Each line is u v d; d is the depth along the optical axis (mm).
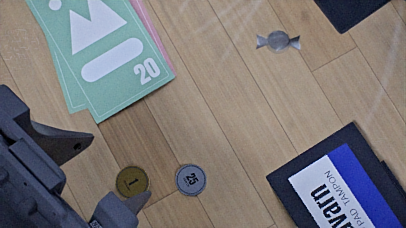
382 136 582
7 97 382
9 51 611
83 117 597
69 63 602
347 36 598
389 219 554
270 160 583
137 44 602
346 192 559
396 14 599
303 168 565
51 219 365
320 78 593
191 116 593
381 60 593
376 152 580
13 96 383
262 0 607
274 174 565
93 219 378
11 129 372
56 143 447
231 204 578
